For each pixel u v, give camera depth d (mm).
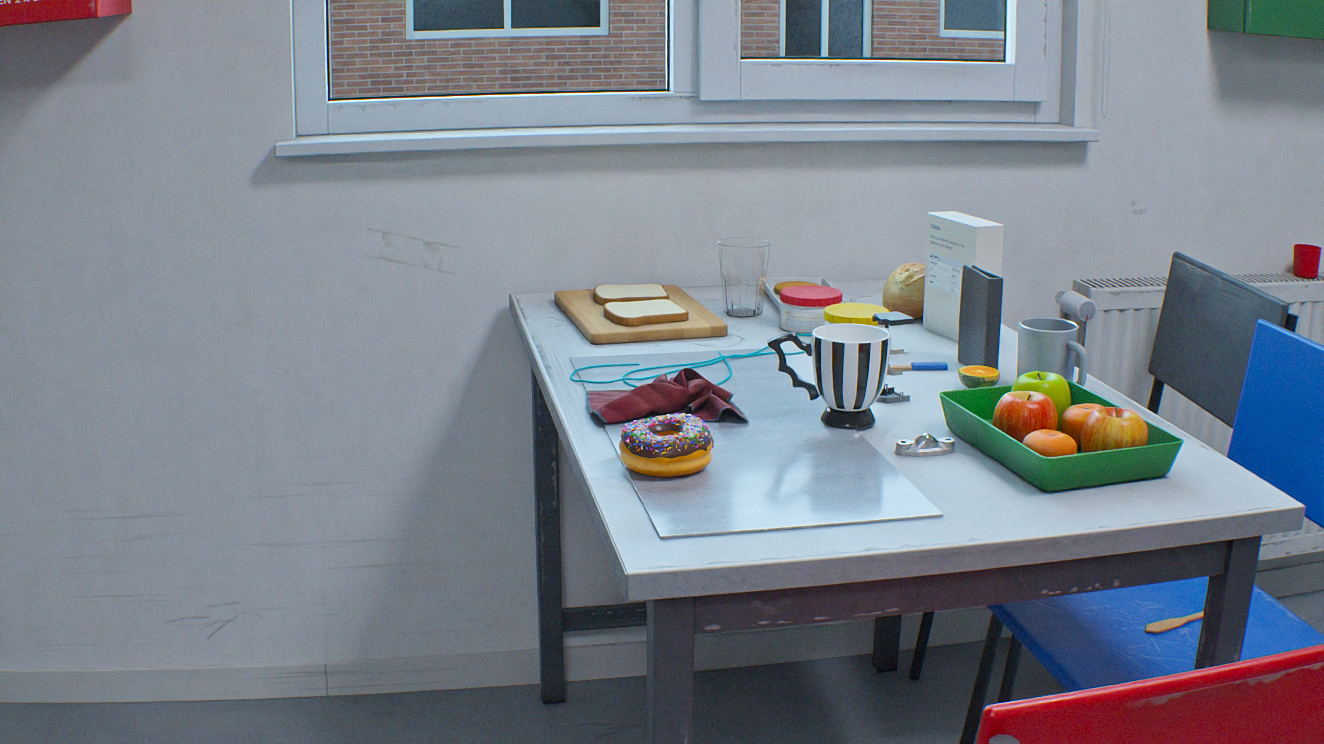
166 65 2248
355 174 2353
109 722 2424
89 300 2321
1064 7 2559
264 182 2328
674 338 2118
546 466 2444
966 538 1368
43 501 2391
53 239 2283
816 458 1593
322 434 2455
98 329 2336
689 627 1355
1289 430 1858
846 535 1381
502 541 2565
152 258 2324
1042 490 1493
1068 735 919
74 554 2426
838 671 2681
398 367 2450
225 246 2343
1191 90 2588
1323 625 2767
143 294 2336
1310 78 2631
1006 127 2517
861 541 1365
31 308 2304
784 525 1399
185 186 2305
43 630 2450
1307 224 2711
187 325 2364
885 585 1392
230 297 2366
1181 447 1623
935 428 1706
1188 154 2620
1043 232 2604
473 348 2466
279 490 2466
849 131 2436
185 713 2477
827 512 1432
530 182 2411
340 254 2383
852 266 2553
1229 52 2583
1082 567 1431
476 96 2431
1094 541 1379
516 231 2428
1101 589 1443
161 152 2283
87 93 2233
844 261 2548
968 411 1620
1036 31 2536
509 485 2541
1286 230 2704
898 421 1734
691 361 1991
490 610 2596
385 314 2423
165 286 2340
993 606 1902
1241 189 2661
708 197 2473
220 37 2253
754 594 1368
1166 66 2566
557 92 2471
